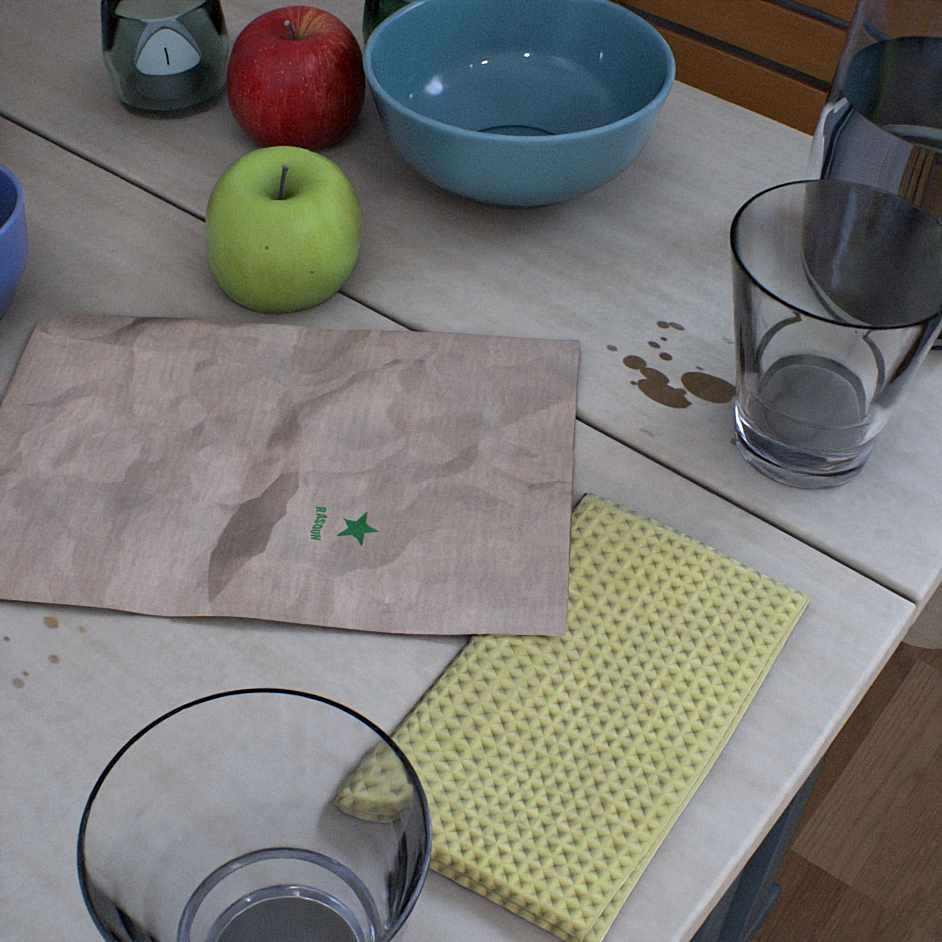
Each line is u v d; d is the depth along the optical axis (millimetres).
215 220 589
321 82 668
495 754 461
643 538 521
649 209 675
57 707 477
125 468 550
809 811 1275
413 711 475
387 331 606
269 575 509
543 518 527
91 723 472
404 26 677
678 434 569
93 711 476
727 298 630
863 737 1331
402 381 579
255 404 573
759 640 490
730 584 507
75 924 421
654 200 680
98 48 782
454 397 576
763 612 498
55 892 429
